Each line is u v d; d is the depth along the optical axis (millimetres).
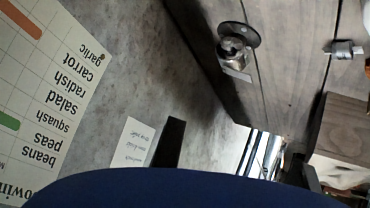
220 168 1083
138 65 455
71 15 300
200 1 407
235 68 440
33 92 280
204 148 849
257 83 616
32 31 256
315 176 58
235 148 1224
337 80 450
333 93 495
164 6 474
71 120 347
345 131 460
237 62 425
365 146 435
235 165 1323
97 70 369
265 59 499
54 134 324
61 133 335
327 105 491
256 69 555
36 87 282
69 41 310
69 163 361
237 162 1346
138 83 468
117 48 397
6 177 262
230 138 1099
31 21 251
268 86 606
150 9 440
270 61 498
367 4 201
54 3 271
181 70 593
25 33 249
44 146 312
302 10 328
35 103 286
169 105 585
